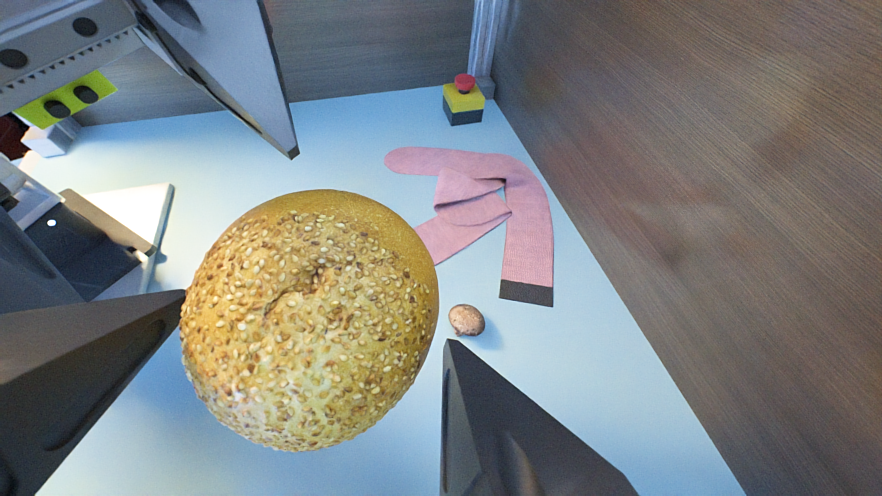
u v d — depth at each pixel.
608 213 0.431
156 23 0.090
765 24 0.233
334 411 0.076
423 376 0.374
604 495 0.057
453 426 0.076
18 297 0.073
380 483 0.315
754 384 0.293
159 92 0.585
